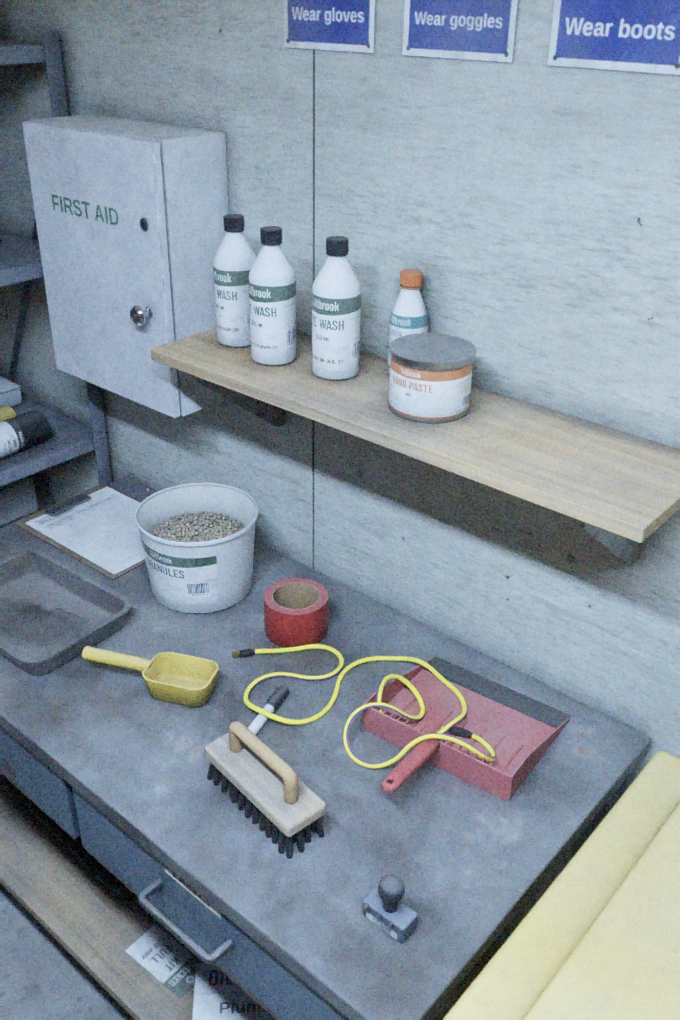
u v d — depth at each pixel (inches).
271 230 52.04
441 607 61.82
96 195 60.19
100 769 51.23
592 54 41.69
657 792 42.58
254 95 55.91
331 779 50.86
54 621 62.76
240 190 59.68
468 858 46.32
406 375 47.67
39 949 78.35
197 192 58.51
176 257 59.02
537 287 48.14
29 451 77.40
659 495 41.89
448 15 45.57
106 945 68.42
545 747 52.52
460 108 47.19
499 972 34.62
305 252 57.97
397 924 41.65
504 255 48.72
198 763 51.75
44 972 76.51
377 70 49.57
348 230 55.04
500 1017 33.08
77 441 79.21
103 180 59.13
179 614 63.99
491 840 47.33
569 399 49.39
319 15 50.55
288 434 65.52
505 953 35.32
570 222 45.58
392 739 53.12
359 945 41.99
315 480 65.45
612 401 47.74
